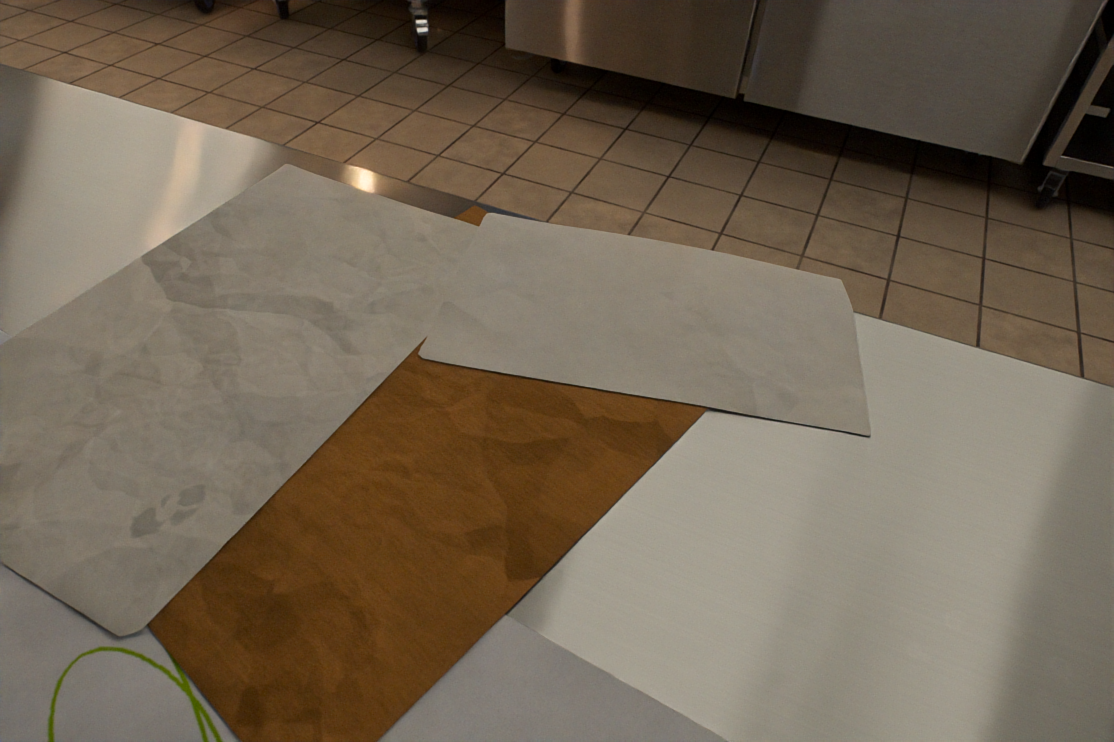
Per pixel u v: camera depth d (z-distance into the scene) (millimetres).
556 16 2229
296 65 2533
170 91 2358
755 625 291
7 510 312
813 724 265
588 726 261
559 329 407
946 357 407
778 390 382
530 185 2043
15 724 254
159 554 299
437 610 289
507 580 299
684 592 300
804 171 2158
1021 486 346
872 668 281
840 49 1964
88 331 393
